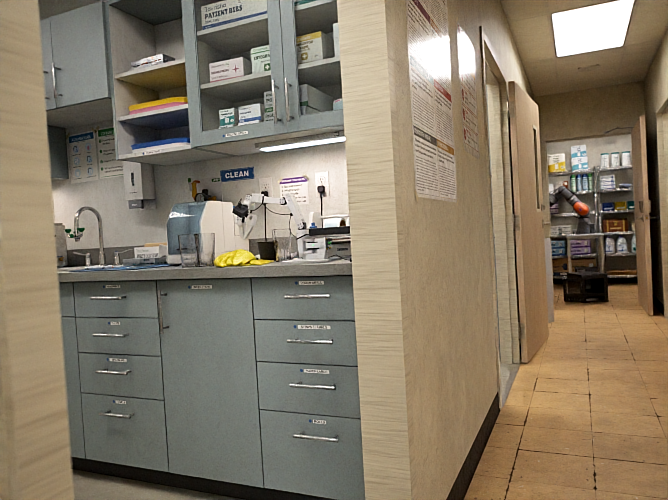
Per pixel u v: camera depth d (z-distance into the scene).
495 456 2.355
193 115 2.331
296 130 2.130
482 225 2.712
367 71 1.408
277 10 2.139
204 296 2.026
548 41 4.751
